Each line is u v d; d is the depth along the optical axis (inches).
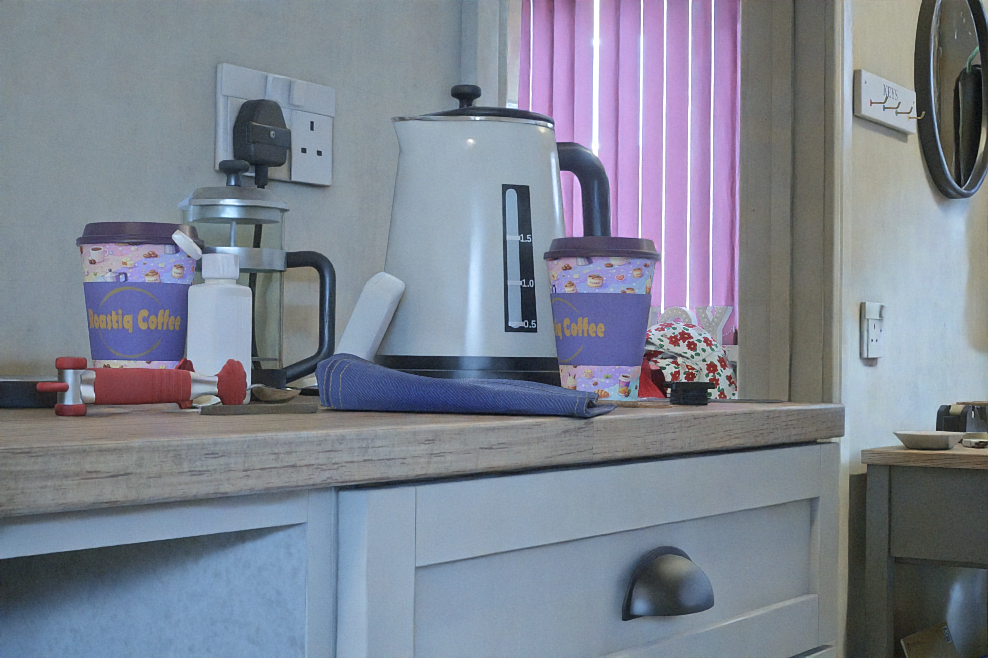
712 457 43.70
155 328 43.59
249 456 28.05
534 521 36.11
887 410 106.78
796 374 98.01
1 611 34.96
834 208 97.15
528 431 35.64
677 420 41.67
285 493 30.21
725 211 186.50
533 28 200.50
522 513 35.69
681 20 189.69
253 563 31.41
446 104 64.28
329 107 57.55
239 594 31.57
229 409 35.88
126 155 49.89
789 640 48.18
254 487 28.15
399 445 31.68
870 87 102.41
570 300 47.06
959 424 108.87
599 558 39.21
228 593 31.71
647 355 171.50
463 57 65.08
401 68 61.77
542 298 50.01
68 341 47.96
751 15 99.90
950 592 118.28
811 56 97.87
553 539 36.80
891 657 100.57
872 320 103.27
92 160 48.73
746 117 100.09
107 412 36.49
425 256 49.84
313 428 30.07
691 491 42.65
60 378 34.09
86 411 34.33
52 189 47.43
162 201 51.20
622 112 193.89
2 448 23.58
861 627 102.97
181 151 51.90
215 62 53.20
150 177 50.76
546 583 37.16
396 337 50.20
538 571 36.86
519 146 50.17
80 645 33.73
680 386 46.83
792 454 48.29
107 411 37.09
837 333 97.22
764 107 99.36
